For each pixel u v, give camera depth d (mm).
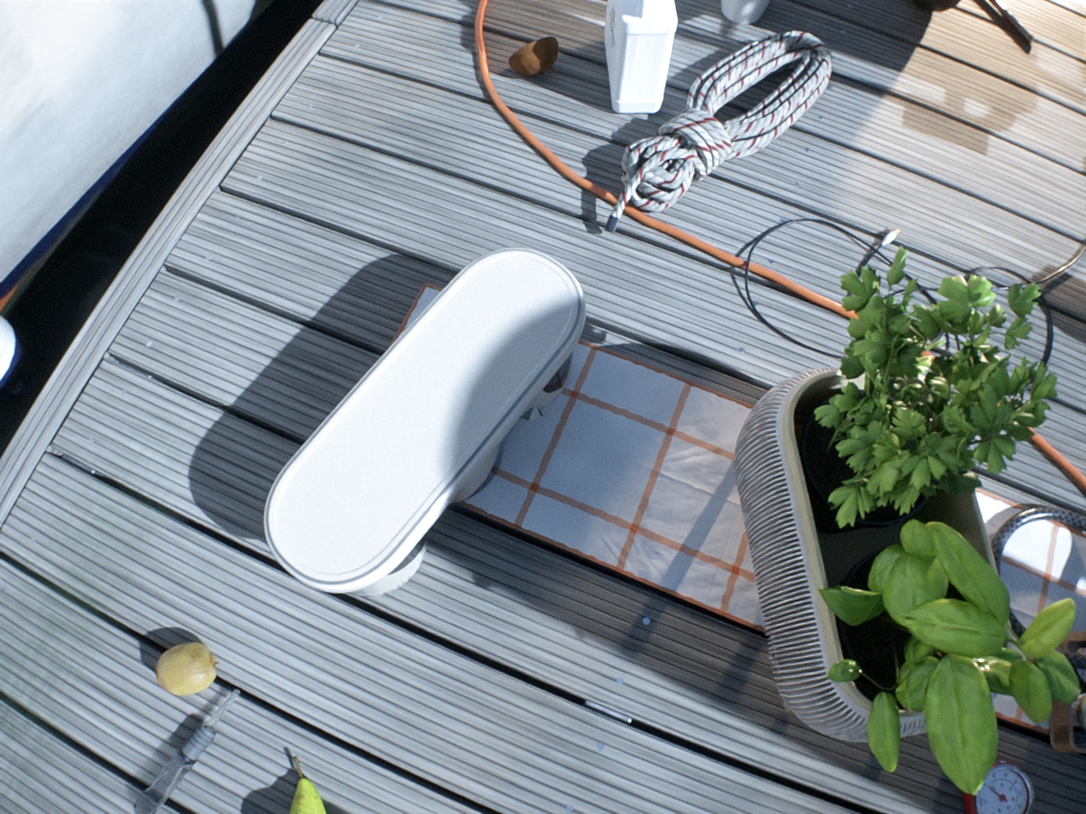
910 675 478
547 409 792
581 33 998
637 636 711
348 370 809
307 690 688
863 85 981
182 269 856
